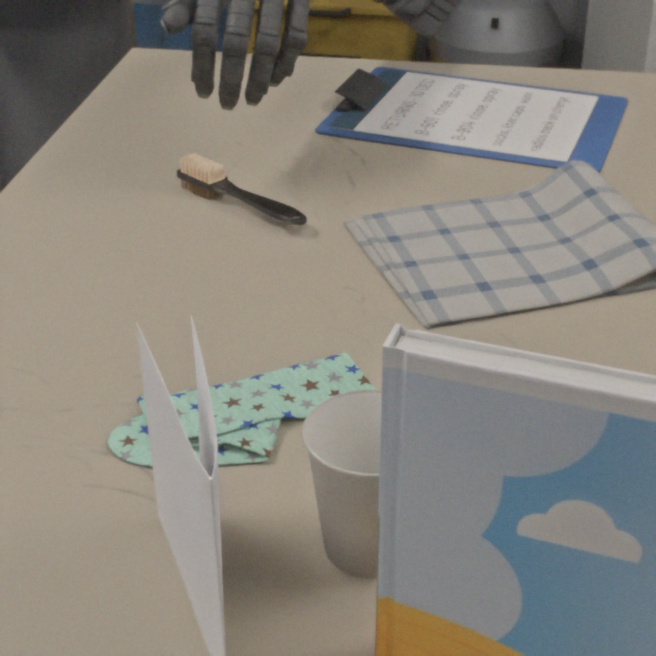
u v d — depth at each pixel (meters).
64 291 0.952
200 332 0.897
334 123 1.255
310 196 1.107
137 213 1.076
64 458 0.763
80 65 1.945
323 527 0.665
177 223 1.058
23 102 1.978
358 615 0.643
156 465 0.673
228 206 1.088
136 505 0.722
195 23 1.036
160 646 0.623
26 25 1.903
